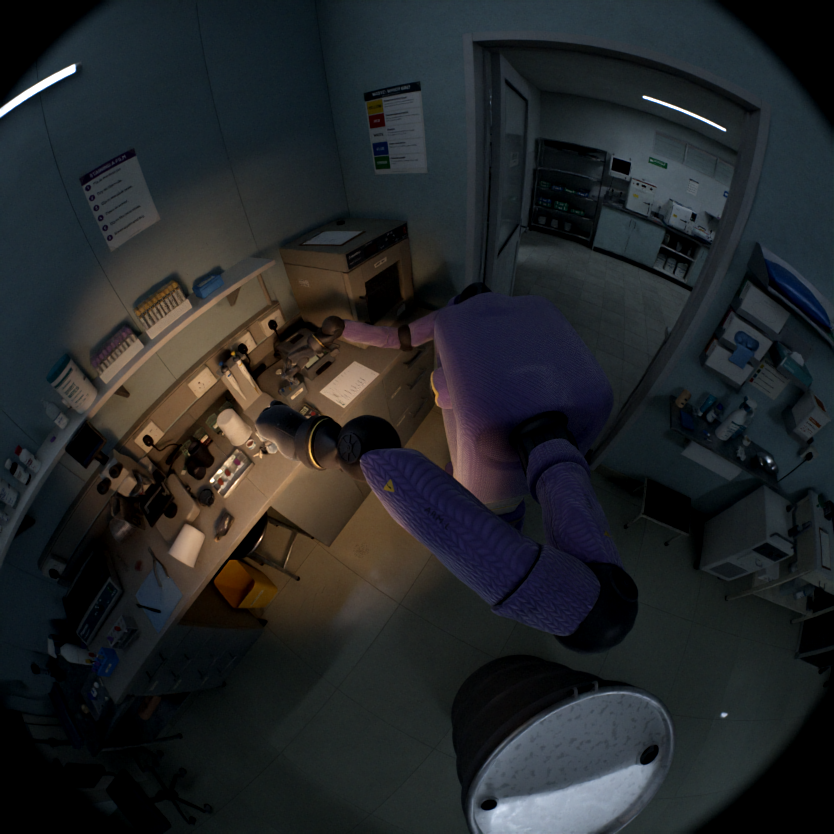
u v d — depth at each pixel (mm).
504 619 1223
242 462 914
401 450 269
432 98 729
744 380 665
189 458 973
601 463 1608
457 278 1347
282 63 588
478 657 1113
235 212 878
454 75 617
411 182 1078
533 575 189
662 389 1043
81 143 240
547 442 440
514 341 587
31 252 275
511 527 229
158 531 773
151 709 591
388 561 1482
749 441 768
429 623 1253
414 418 1784
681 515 1180
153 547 732
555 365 529
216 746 687
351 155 1091
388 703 986
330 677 1077
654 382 1051
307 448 306
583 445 576
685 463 1170
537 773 304
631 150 2656
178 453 975
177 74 337
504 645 1136
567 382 501
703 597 984
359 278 1021
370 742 837
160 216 635
